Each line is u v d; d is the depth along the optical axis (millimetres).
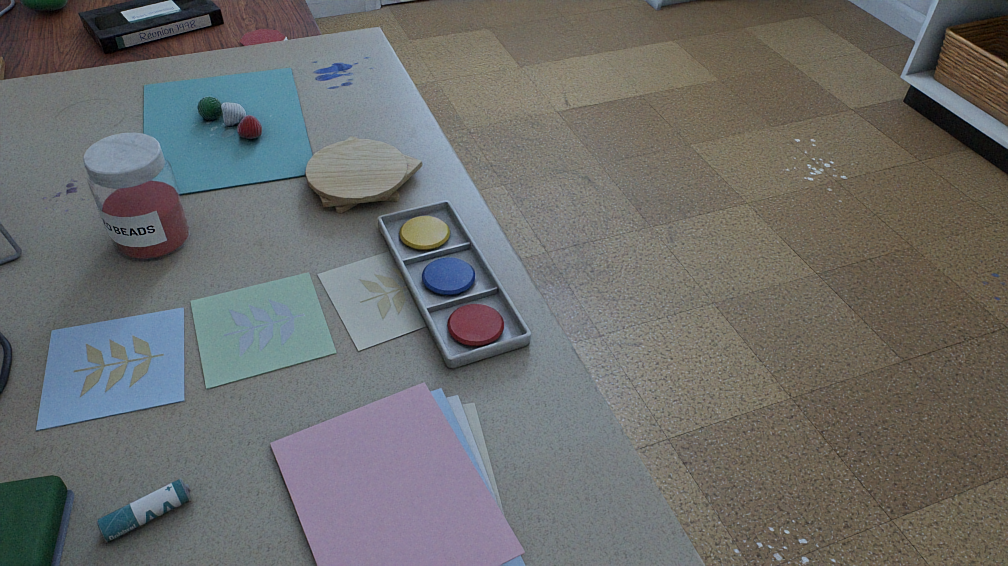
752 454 1571
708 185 2220
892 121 2488
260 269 617
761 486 1519
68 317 575
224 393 529
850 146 2380
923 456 1580
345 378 541
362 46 886
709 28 2928
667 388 1686
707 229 2078
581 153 2318
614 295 1889
